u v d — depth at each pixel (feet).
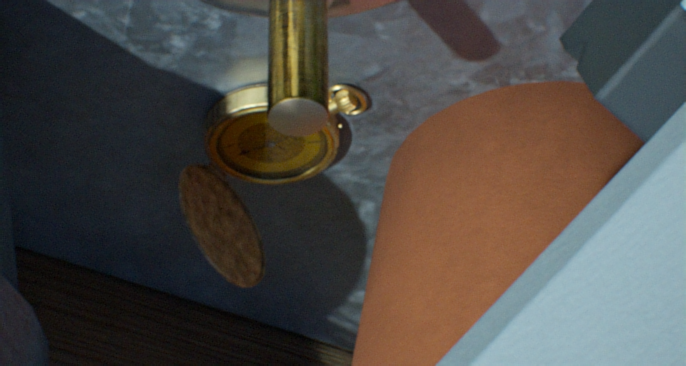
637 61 0.334
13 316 0.976
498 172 1.226
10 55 1.248
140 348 1.503
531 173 1.215
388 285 1.234
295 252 1.482
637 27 0.341
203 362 1.536
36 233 1.447
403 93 1.298
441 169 1.265
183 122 1.321
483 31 1.239
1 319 0.959
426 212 1.244
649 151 0.224
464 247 1.188
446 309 1.154
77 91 1.285
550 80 1.289
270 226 1.447
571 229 0.230
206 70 1.268
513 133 1.252
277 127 0.955
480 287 1.151
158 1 1.202
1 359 0.949
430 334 1.149
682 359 0.179
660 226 0.202
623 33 0.346
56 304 1.475
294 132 0.959
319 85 0.945
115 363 1.478
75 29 1.225
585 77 0.348
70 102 1.296
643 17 0.342
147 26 1.224
